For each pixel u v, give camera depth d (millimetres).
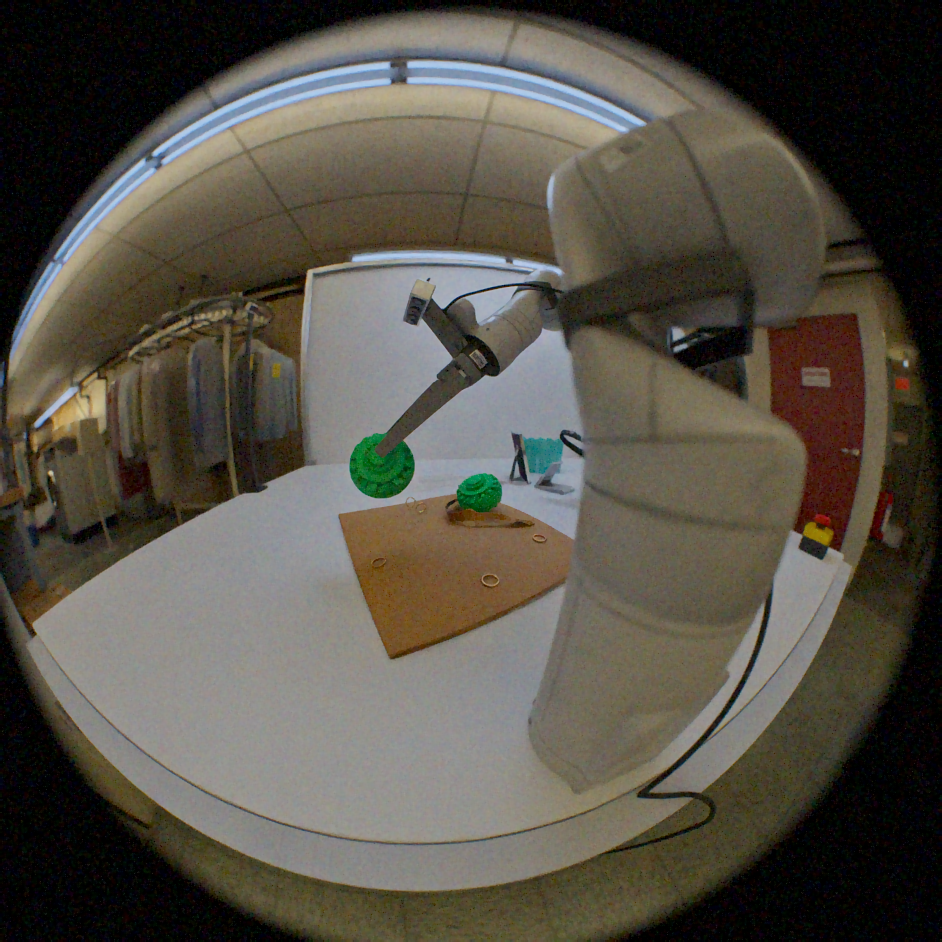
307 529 459
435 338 1160
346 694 153
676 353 107
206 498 2303
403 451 311
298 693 143
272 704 126
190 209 446
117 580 174
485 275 1096
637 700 62
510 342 306
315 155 529
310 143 436
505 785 91
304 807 60
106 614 111
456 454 1316
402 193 999
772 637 126
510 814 72
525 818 68
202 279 1181
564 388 1295
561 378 1279
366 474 294
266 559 337
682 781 59
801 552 236
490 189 992
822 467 749
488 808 77
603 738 72
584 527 89
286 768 82
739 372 905
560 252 64
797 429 956
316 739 110
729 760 53
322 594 275
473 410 1272
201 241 765
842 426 527
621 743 62
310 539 418
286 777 76
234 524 455
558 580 294
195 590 227
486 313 1153
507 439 1328
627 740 60
